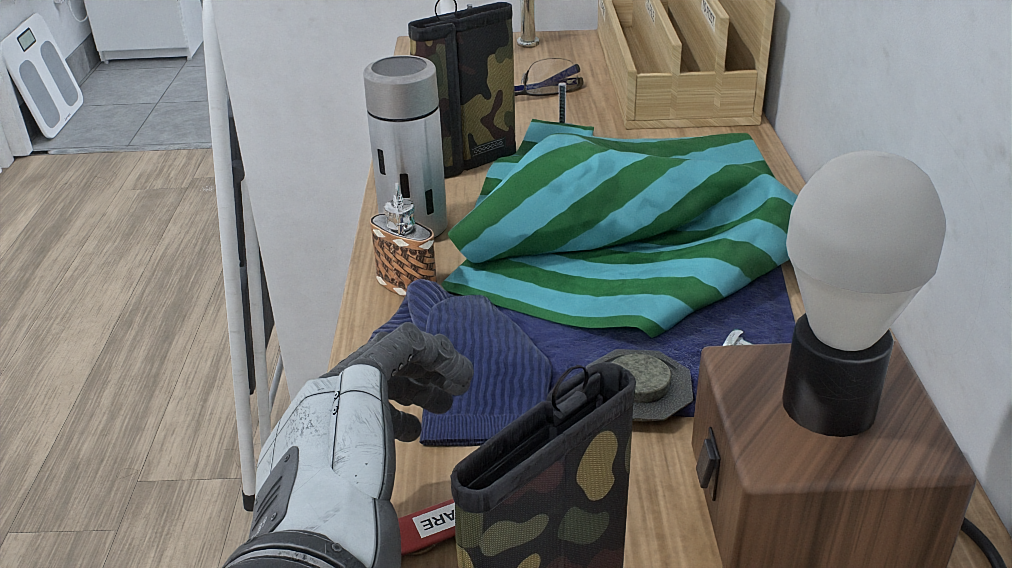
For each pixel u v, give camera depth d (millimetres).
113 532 1532
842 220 365
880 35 614
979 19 486
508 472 333
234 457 1668
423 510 479
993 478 489
